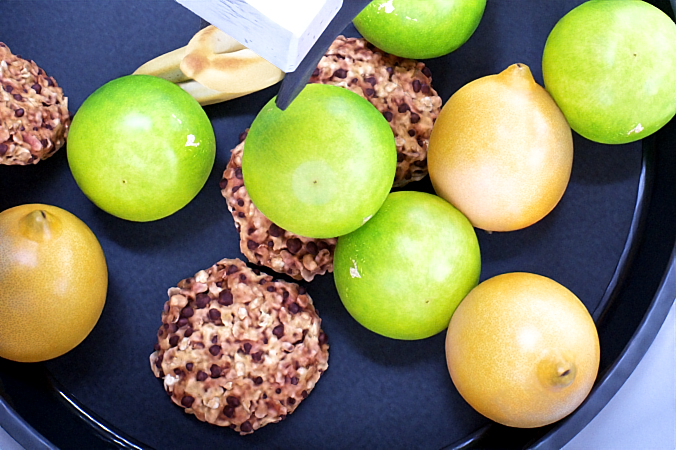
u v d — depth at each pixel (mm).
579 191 764
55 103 762
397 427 737
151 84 727
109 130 713
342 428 737
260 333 732
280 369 726
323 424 738
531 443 705
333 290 753
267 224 744
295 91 614
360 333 748
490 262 756
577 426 705
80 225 716
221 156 769
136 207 723
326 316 750
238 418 726
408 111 749
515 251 757
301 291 743
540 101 719
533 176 710
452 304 709
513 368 678
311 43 437
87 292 705
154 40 784
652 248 742
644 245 751
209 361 728
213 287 738
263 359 729
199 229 761
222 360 727
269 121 688
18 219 705
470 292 712
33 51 783
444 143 719
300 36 418
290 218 687
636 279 742
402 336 715
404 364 744
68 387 743
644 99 711
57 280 695
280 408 726
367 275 700
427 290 700
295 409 740
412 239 699
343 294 713
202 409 728
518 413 685
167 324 738
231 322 731
